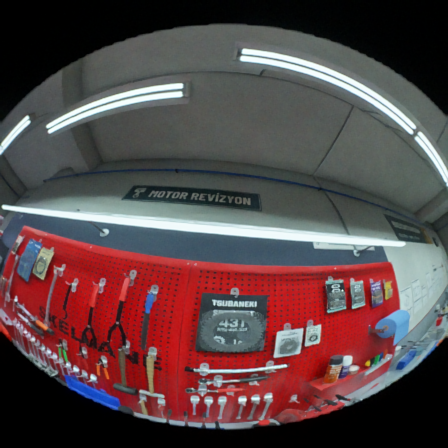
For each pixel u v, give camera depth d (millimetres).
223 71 400
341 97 437
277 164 1257
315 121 748
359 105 436
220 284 556
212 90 588
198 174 1062
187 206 823
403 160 732
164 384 171
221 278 574
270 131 928
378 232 884
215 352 330
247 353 332
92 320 319
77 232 611
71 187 875
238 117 829
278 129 898
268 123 856
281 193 1007
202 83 519
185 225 441
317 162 1152
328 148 972
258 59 166
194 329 392
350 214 972
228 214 812
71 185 895
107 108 374
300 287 536
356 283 520
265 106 705
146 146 1086
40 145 616
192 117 833
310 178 1263
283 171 1266
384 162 885
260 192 982
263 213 847
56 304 295
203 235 706
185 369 239
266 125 877
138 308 413
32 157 712
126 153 1136
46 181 951
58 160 985
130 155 1168
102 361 170
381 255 723
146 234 672
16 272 264
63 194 808
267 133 951
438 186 672
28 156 646
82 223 656
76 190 850
